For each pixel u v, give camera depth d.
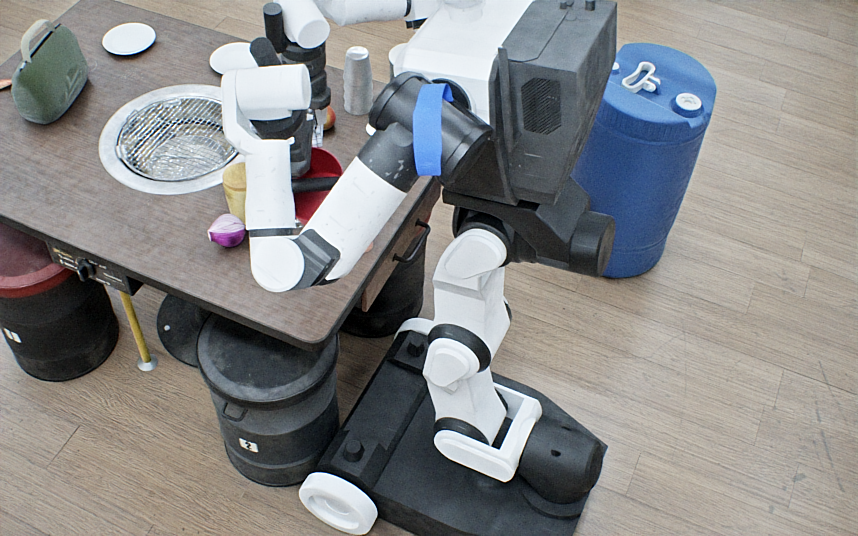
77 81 2.267
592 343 2.743
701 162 3.268
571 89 1.297
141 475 2.422
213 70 2.380
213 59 2.386
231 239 1.946
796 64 3.669
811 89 3.567
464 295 1.814
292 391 2.089
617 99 2.443
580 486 2.113
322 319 1.874
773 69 3.640
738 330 2.788
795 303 2.862
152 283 1.942
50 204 2.058
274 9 1.646
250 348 2.148
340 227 1.290
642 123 2.413
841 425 2.577
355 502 2.197
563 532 2.173
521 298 2.846
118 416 2.534
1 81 2.313
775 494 2.432
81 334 2.506
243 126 1.357
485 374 2.121
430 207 2.223
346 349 2.705
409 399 2.376
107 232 2.008
